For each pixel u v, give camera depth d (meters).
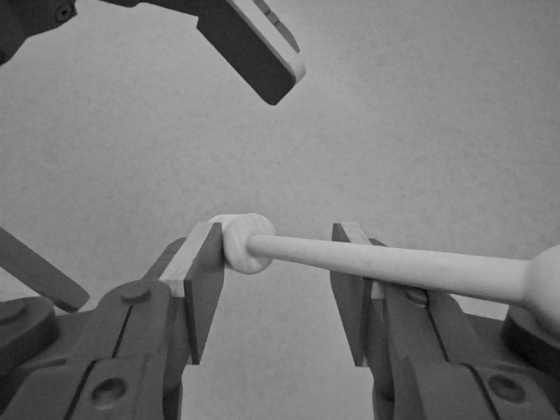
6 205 0.297
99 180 0.304
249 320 0.234
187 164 0.306
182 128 0.329
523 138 0.296
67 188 0.302
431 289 0.051
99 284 0.255
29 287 0.066
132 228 0.277
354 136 0.309
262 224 0.104
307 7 0.415
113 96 0.358
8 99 0.367
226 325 0.234
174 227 0.275
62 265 0.265
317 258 0.072
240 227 0.100
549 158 0.284
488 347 0.050
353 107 0.327
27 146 0.330
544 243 0.247
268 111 0.332
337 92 0.339
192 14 0.107
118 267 0.261
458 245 0.251
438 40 0.368
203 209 0.281
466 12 0.389
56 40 0.416
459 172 0.283
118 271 0.259
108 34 0.415
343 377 0.213
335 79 0.349
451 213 0.264
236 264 0.099
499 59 0.347
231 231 0.098
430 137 0.303
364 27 0.388
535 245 0.247
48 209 0.292
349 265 0.064
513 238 0.251
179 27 0.413
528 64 0.341
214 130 0.325
